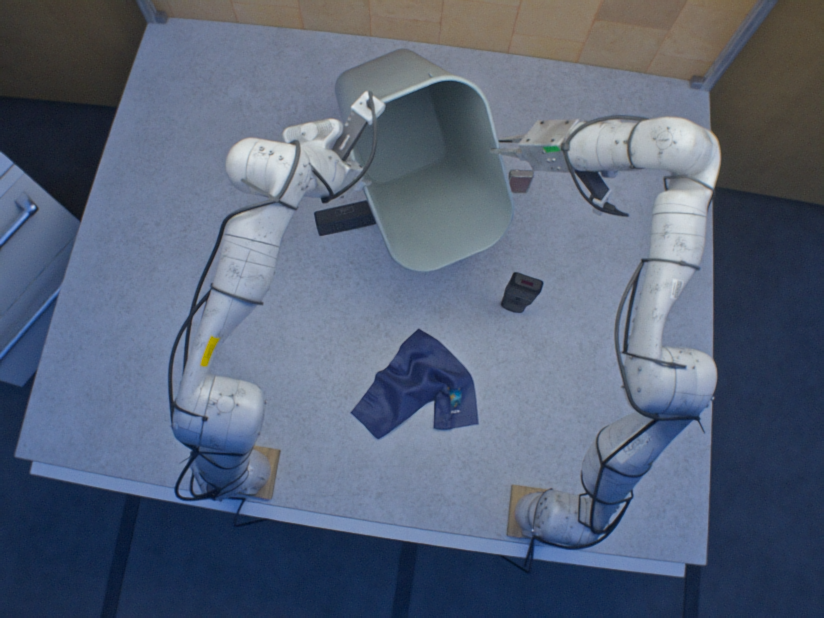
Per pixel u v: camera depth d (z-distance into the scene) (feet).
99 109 8.734
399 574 7.010
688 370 2.640
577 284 5.204
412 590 6.973
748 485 7.281
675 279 2.652
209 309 2.524
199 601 6.926
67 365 5.007
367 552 7.089
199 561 7.051
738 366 7.691
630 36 5.369
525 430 4.870
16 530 7.121
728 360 7.712
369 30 5.823
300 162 2.511
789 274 8.035
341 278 5.217
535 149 3.288
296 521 4.687
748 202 8.326
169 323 5.108
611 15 5.171
